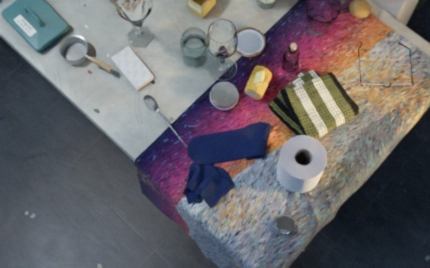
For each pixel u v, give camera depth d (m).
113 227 2.348
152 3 1.760
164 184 1.565
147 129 1.621
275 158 1.590
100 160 2.444
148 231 2.342
